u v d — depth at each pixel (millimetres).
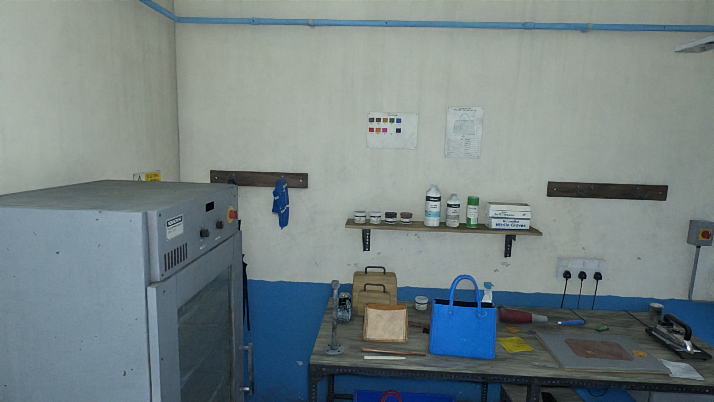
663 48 2296
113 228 1085
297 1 2360
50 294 1122
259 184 2506
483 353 1884
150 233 1114
